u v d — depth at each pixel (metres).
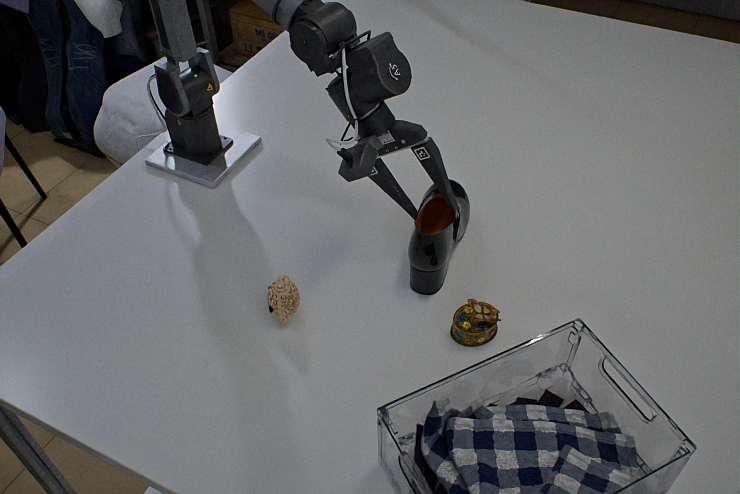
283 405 0.848
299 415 0.837
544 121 1.271
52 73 2.685
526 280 0.990
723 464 0.784
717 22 3.416
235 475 0.783
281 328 0.934
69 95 2.572
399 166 1.182
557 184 1.142
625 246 1.036
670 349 0.899
